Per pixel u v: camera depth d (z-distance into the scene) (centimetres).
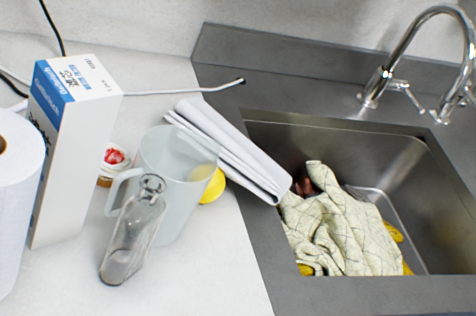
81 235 93.2
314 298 100.3
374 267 129.0
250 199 110.9
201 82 129.8
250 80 136.4
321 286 102.5
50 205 83.4
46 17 112.8
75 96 72.4
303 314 97.3
